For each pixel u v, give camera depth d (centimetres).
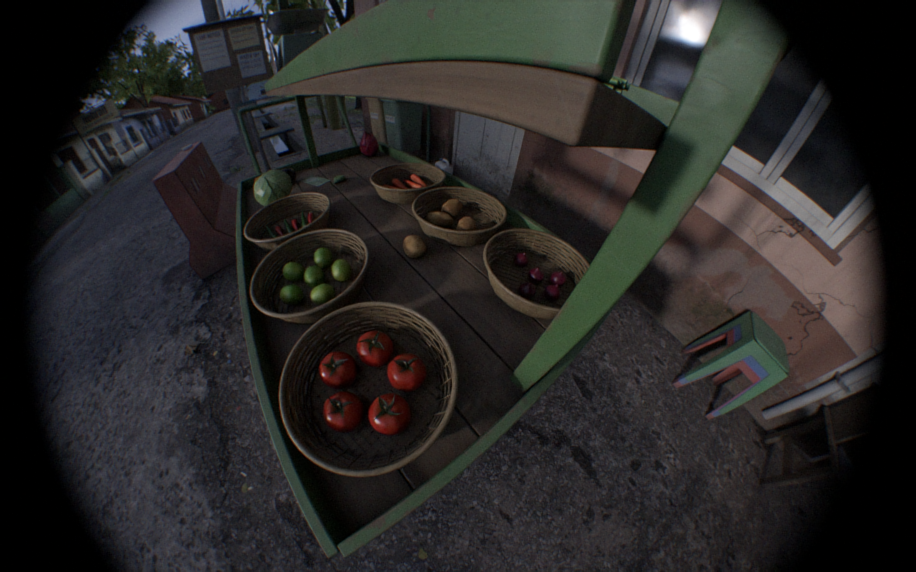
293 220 57.9
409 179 82.1
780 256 58.7
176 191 80.7
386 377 35.6
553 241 55.2
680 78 63.0
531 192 168.0
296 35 40.1
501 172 188.6
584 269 50.0
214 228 110.2
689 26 44.7
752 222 65.2
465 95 6.3
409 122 188.2
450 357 32.7
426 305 45.7
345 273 45.1
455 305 46.3
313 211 64.6
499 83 5.3
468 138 193.4
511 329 43.8
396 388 32.5
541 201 165.3
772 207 54.6
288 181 63.0
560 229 164.7
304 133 76.7
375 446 29.0
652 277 123.5
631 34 62.1
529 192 169.4
